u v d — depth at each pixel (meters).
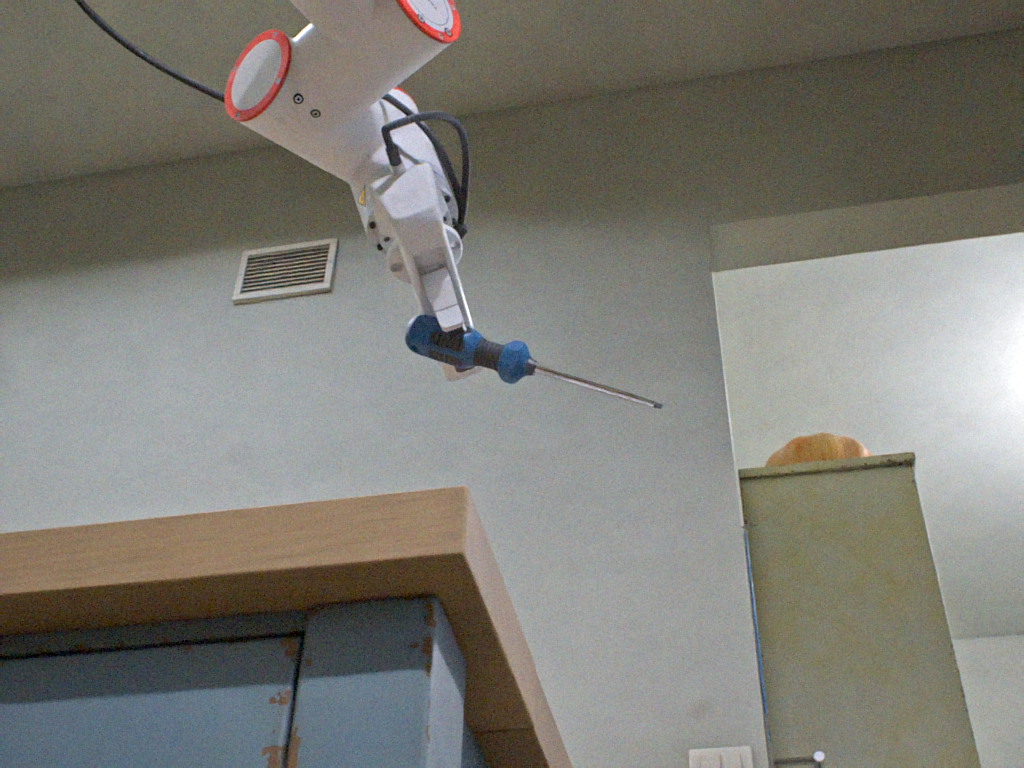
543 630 1.881
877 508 2.428
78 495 2.265
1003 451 3.292
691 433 2.058
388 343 2.344
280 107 1.013
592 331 2.252
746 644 1.795
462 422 2.180
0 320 2.637
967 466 3.344
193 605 0.630
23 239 2.805
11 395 2.478
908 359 3.048
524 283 2.369
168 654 0.623
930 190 2.296
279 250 2.569
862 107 2.483
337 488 2.145
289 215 2.654
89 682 0.623
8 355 2.558
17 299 2.670
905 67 2.533
